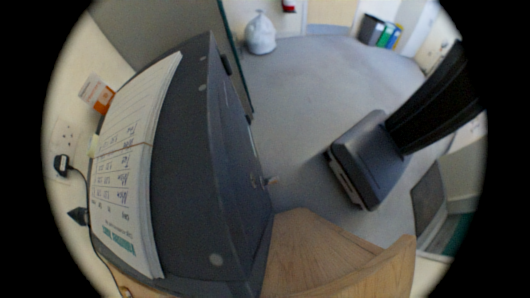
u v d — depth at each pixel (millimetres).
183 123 107
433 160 627
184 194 83
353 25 1234
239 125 281
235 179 133
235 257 64
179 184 86
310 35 1454
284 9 966
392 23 944
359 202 570
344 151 591
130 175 79
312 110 967
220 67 224
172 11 208
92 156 115
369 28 1078
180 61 157
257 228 147
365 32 1199
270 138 917
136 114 107
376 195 469
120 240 54
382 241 529
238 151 193
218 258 64
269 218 283
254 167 324
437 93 181
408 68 1150
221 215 76
